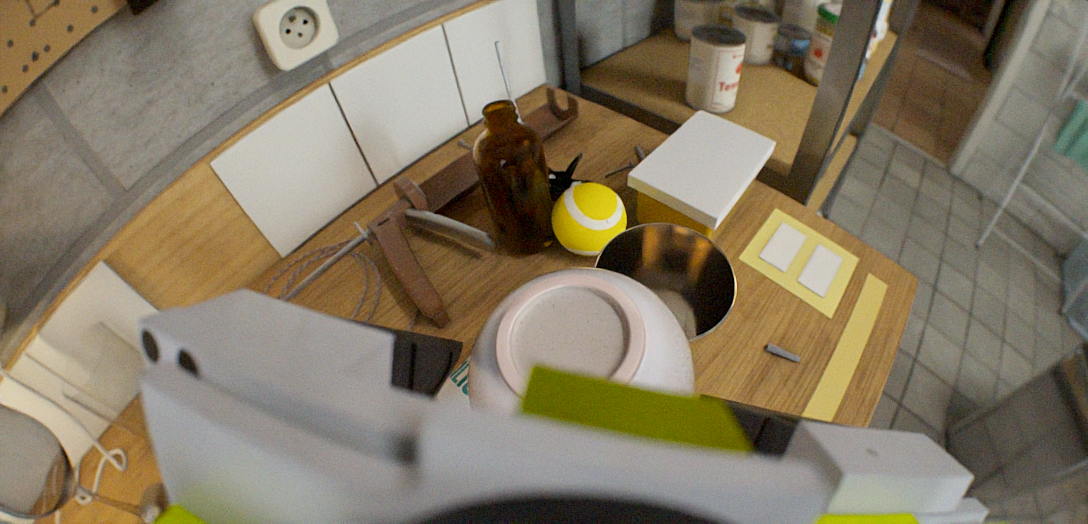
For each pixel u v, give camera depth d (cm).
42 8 10.7
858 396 28.2
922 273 134.2
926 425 100.4
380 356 7.5
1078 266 109.9
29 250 18.2
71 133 18.7
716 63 48.8
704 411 5.2
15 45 10.1
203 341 5.2
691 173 35.1
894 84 226.9
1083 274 104.0
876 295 33.4
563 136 50.4
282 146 35.4
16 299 17.8
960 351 112.6
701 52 48.9
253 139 32.6
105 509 23.5
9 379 15.7
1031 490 54.4
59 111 16.9
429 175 48.1
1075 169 106.1
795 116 54.5
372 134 43.1
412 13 40.2
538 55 54.8
